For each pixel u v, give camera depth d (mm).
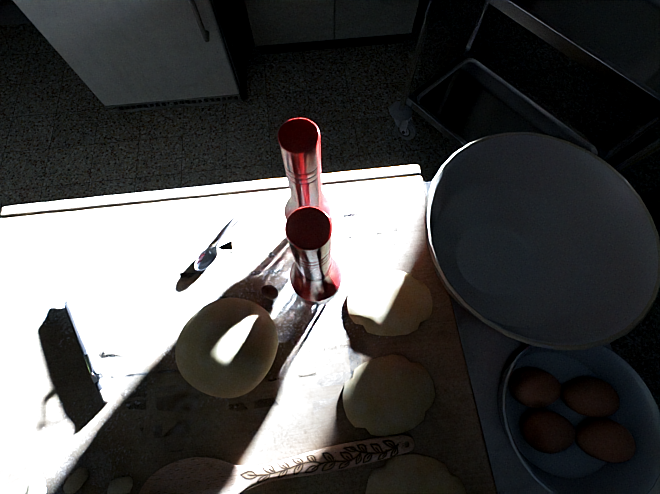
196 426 373
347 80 1644
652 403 362
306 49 1698
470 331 429
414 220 458
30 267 433
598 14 833
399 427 367
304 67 1669
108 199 466
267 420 376
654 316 1271
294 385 388
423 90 1346
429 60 1690
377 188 474
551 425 355
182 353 357
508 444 387
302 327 409
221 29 1260
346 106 1591
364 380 379
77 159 1485
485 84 1375
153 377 390
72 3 1058
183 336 364
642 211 362
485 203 459
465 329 430
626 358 1220
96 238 447
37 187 1438
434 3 977
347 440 370
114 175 1459
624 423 383
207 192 471
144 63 1285
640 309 327
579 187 407
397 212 462
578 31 813
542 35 825
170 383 388
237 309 369
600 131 1552
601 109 1594
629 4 846
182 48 1245
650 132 1552
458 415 379
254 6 1402
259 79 1642
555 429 352
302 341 404
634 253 364
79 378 389
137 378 390
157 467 360
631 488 342
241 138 1527
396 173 483
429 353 401
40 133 1530
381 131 1545
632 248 367
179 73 1345
